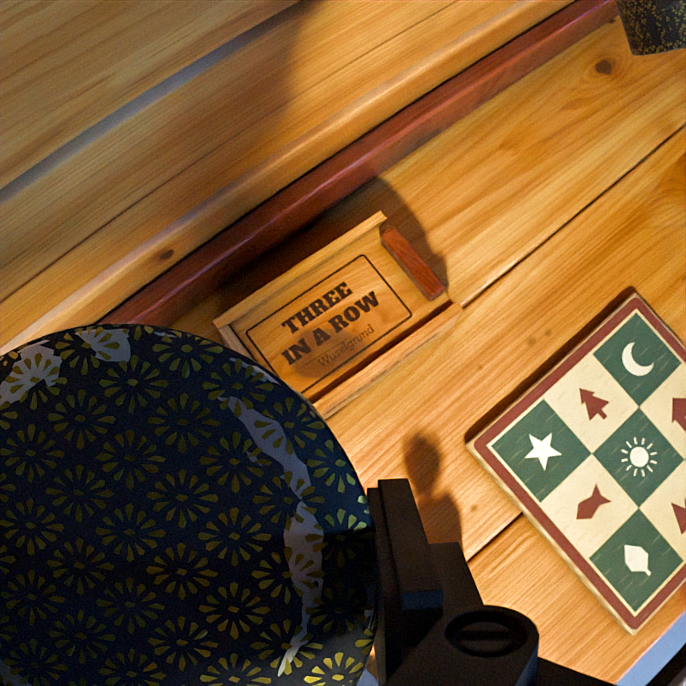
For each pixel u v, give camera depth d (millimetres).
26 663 88
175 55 304
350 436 496
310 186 499
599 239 555
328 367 469
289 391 97
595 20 597
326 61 398
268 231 496
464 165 569
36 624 89
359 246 497
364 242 498
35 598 90
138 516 92
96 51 267
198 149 384
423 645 70
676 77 615
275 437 95
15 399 93
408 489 108
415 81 503
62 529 91
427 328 475
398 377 511
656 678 502
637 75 612
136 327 97
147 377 94
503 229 553
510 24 530
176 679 90
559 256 548
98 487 92
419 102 527
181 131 358
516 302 534
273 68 368
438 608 78
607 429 497
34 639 89
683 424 501
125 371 94
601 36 624
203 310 519
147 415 93
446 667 66
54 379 94
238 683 90
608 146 584
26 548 90
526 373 517
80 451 92
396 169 564
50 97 269
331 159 507
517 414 497
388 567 86
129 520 92
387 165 551
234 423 94
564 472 486
